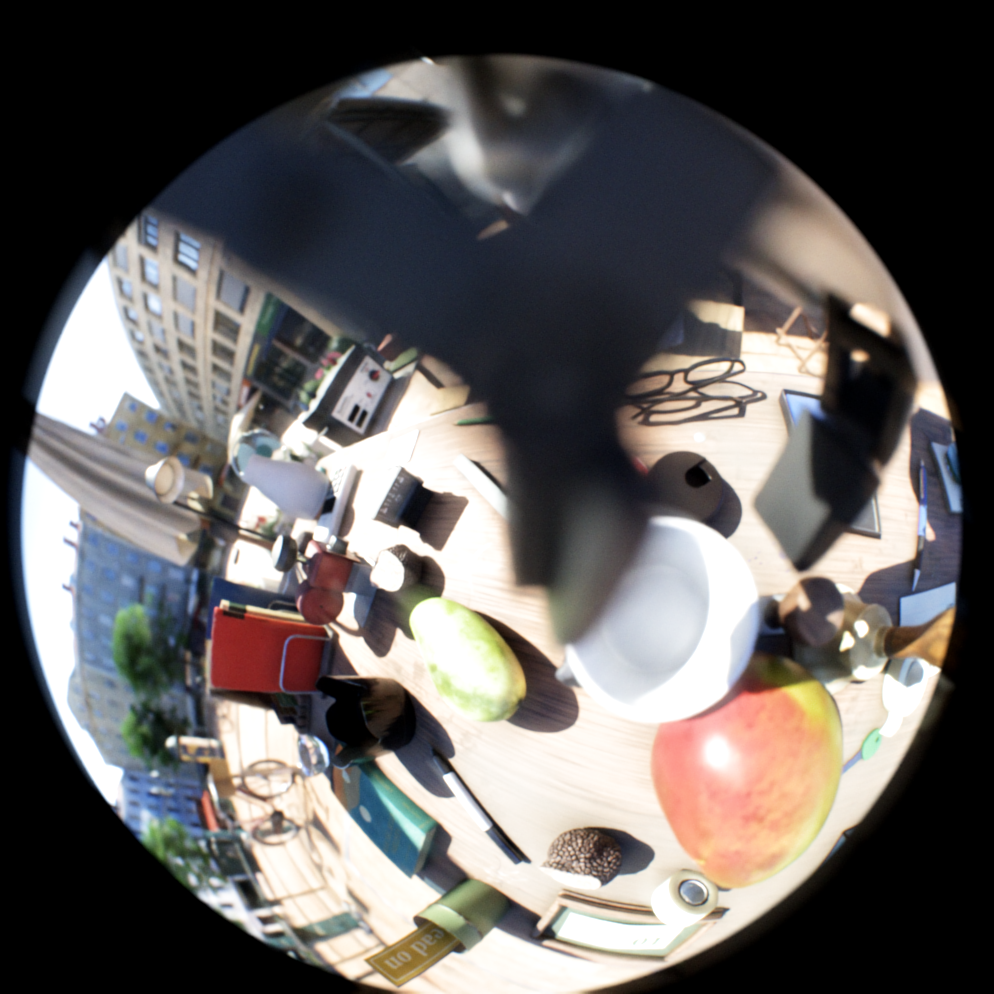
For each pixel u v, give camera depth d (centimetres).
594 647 13.0
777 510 5.1
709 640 11.1
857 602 5.4
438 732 22.2
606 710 15.7
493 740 19.2
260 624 28.0
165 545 47.8
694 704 6.7
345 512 47.9
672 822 5.5
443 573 28.5
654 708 7.8
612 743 14.4
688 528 8.9
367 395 85.5
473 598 25.3
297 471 47.2
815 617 5.0
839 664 5.0
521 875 11.2
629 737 14.0
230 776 95.9
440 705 23.2
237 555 80.9
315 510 51.6
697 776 5.6
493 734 19.4
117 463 27.8
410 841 15.7
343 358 79.8
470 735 20.4
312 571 26.9
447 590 27.4
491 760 18.4
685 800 5.4
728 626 8.8
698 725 7.2
